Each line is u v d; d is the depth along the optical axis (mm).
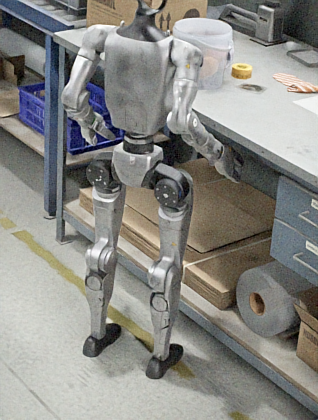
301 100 3330
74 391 3342
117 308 3787
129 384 3390
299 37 3889
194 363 3512
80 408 3266
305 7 3823
